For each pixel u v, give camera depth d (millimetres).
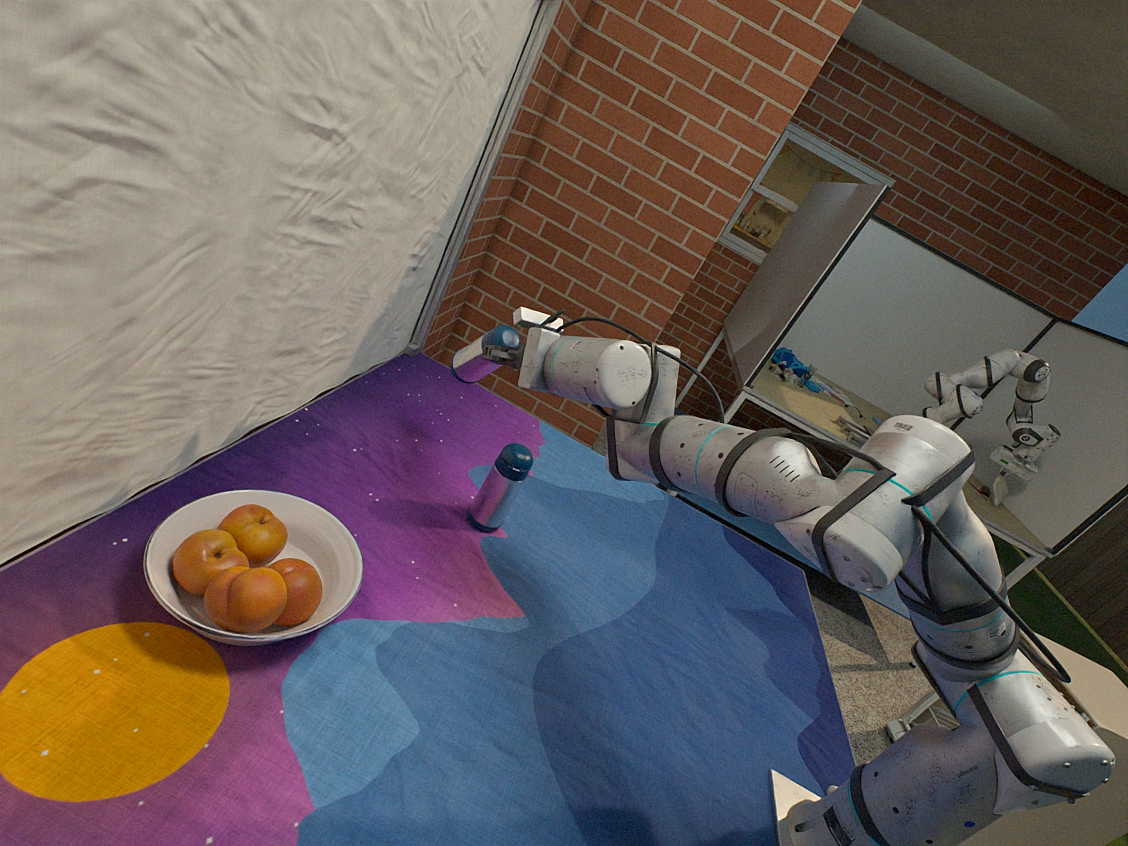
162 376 799
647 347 871
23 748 588
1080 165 3154
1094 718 1860
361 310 1260
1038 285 3470
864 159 3397
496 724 841
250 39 644
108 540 800
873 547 563
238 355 931
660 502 1624
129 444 803
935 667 797
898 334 3608
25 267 553
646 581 1291
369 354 1431
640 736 941
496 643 959
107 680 666
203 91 627
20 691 623
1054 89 2501
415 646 884
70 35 488
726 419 2719
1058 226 3343
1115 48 2009
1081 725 696
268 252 863
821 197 3050
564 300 2334
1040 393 2657
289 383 1136
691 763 945
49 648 666
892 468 594
